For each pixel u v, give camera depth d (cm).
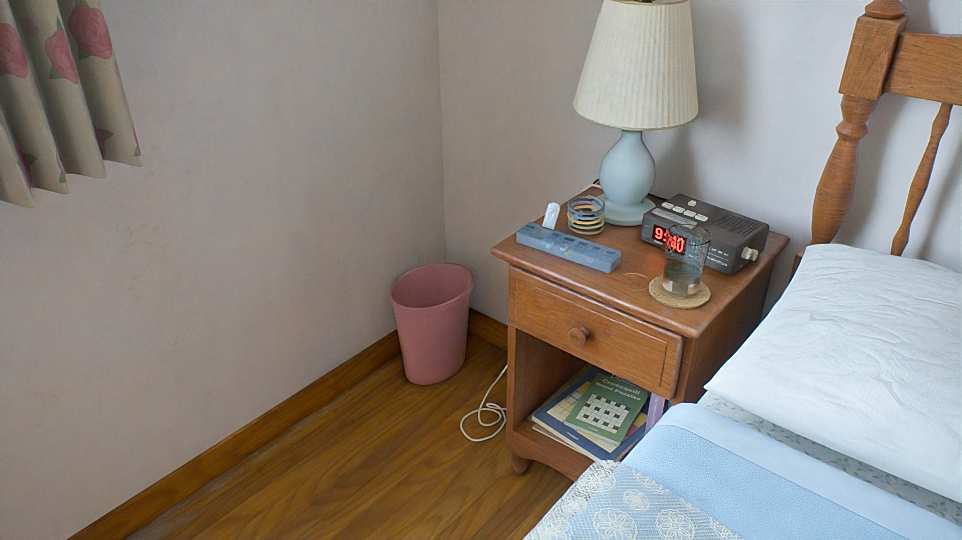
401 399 190.8
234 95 139.8
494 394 192.2
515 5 159.2
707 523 78.3
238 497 163.2
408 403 189.4
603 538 75.6
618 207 142.8
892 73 111.5
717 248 124.4
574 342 128.0
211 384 159.3
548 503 161.2
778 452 87.4
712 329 123.7
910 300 98.0
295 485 166.1
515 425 160.3
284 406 177.6
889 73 111.8
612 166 138.2
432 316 181.6
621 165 137.2
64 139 112.0
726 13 130.3
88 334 133.1
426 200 195.0
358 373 195.4
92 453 142.1
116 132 115.4
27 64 99.7
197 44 130.6
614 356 127.5
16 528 135.0
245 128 144.2
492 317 207.8
